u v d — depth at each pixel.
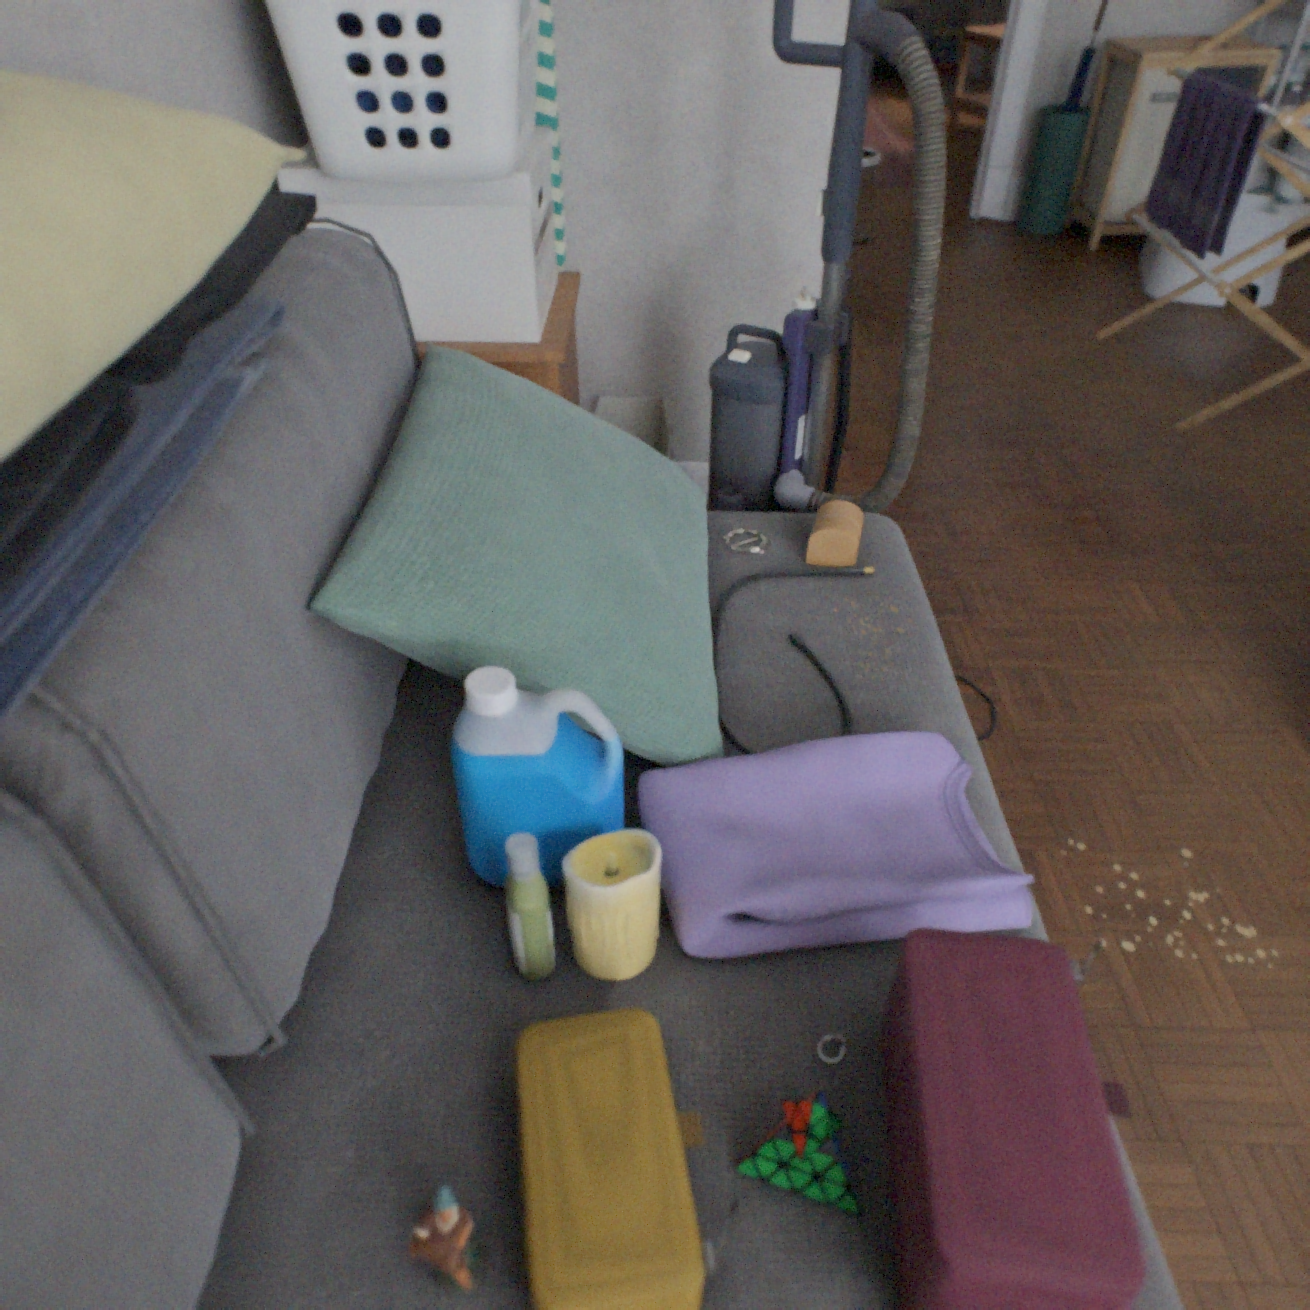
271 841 0.822
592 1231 0.676
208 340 0.839
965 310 3.501
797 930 0.903
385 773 1.098
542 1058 0.771
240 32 1.552
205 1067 0.712
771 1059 0.839
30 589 0.566
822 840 0.991
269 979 0.809
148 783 0.674
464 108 1.449
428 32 1.406
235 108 1.529
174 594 0.727
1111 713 1.884
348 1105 0.811
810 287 2.075
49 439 0.586
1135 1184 0.790
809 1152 0.735
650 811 1.000
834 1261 0.723
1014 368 3.116
